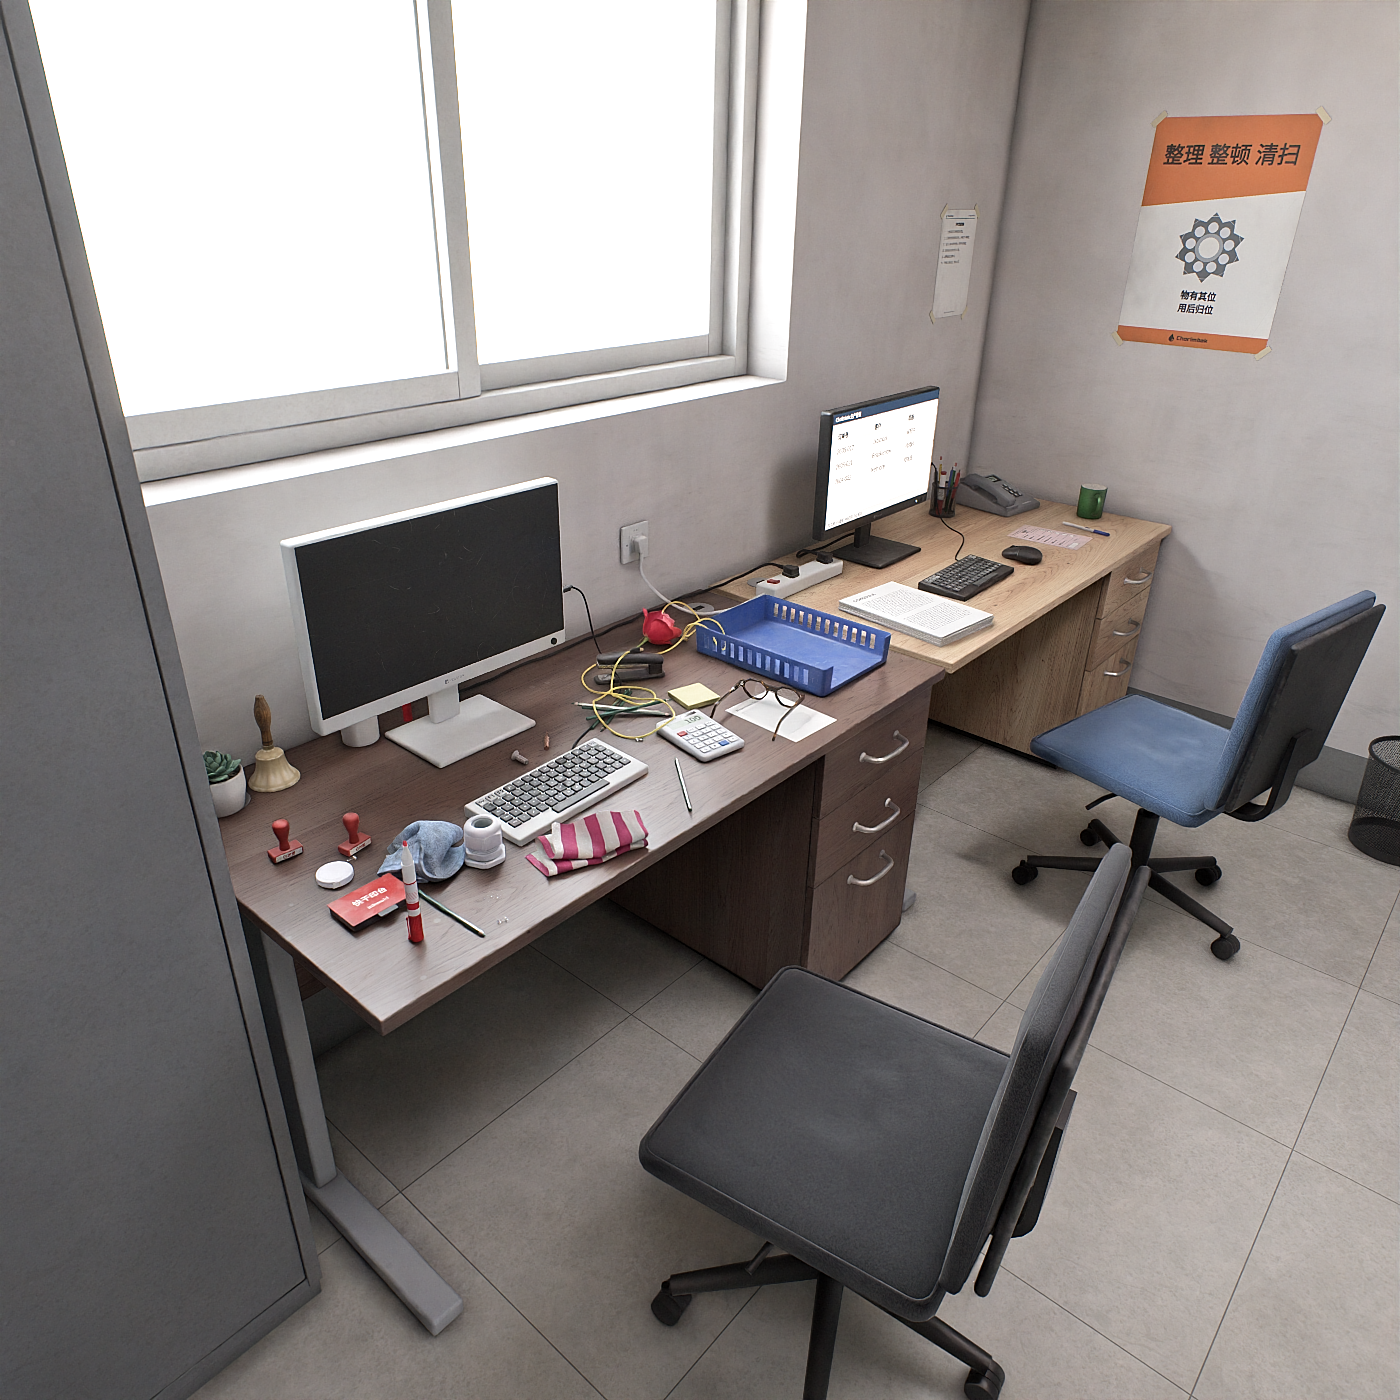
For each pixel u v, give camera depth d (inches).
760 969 89.67
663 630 87.72
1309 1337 64.90
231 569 65.78
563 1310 65.61
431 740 72.59
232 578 66.02
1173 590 127.75
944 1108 57.57
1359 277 105.05
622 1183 74.03
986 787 124.11
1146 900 104.79
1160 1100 81.68
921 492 116.79
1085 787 124.52
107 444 41.10
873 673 85.05
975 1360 60.23
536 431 81.29
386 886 57.37
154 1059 51.40
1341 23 99.44
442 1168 74.89
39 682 41.90
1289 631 77.86
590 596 91.83
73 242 38.09
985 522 124.42
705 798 67.23
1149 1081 83.41
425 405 79.03
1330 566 115.43
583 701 79.52
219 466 68.27
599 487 88.48
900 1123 56.79
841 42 94.44
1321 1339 64.80
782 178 96.62
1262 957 97.25
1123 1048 86.58
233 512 64.73
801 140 94.42
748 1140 55.42
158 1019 50.87
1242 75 105.95
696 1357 63.13
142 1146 52.44
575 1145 76.89
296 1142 70.91
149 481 65.24
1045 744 97.28
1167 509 125.03
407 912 56.23
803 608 91.55
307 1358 62.67
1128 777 91.42
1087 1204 73.16
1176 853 112.37
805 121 94.04
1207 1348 64.17
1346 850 113.46
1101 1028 88.61
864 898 90.24
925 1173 53.98
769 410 103.25
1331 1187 74.77
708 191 97.52
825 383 109.17
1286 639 77.78
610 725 76.07
